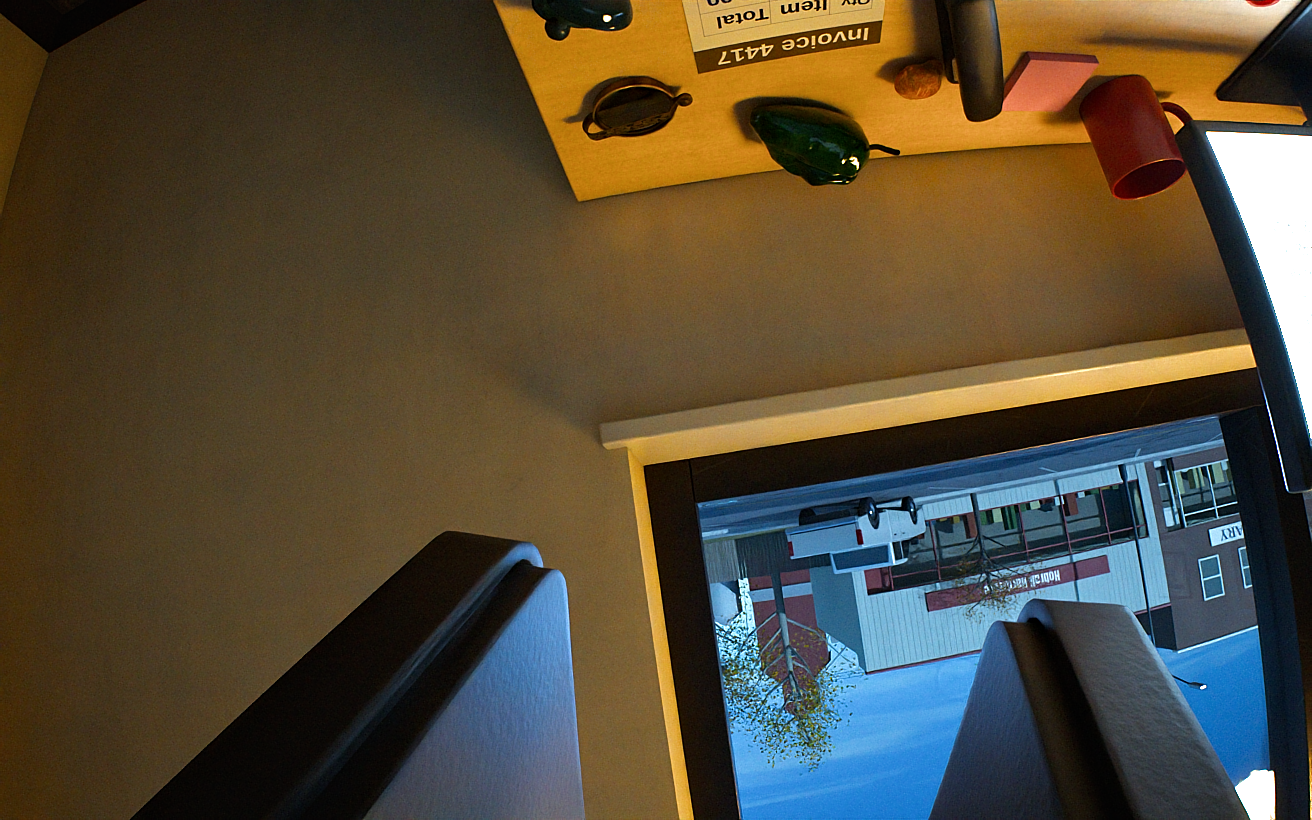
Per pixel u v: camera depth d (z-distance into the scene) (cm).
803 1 43.8
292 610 62.8
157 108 78.7
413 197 70.5
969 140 63.8
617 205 68.0
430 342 66.8
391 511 63.8
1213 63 50.2
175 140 76.8
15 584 66.5
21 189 79.7
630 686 58.9
